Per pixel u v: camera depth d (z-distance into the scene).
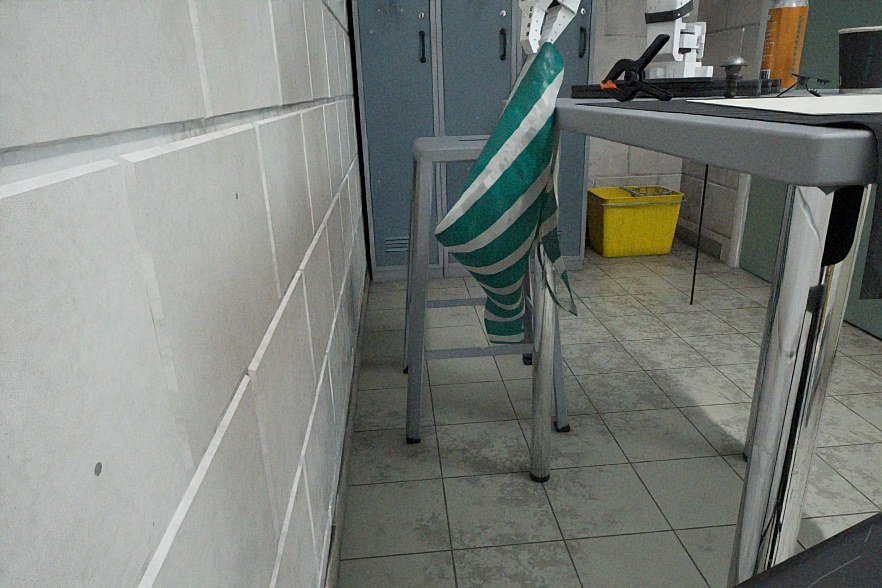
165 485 0.330
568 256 2.474
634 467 1.224
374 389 1.576
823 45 1.920
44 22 0.240
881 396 1.461
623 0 2.612
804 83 0.665
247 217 0.547
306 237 0.888
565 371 1.639
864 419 1.366
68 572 0.234
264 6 0.679
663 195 2.581
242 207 0.532
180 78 0.391
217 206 0.457
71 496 0.239
